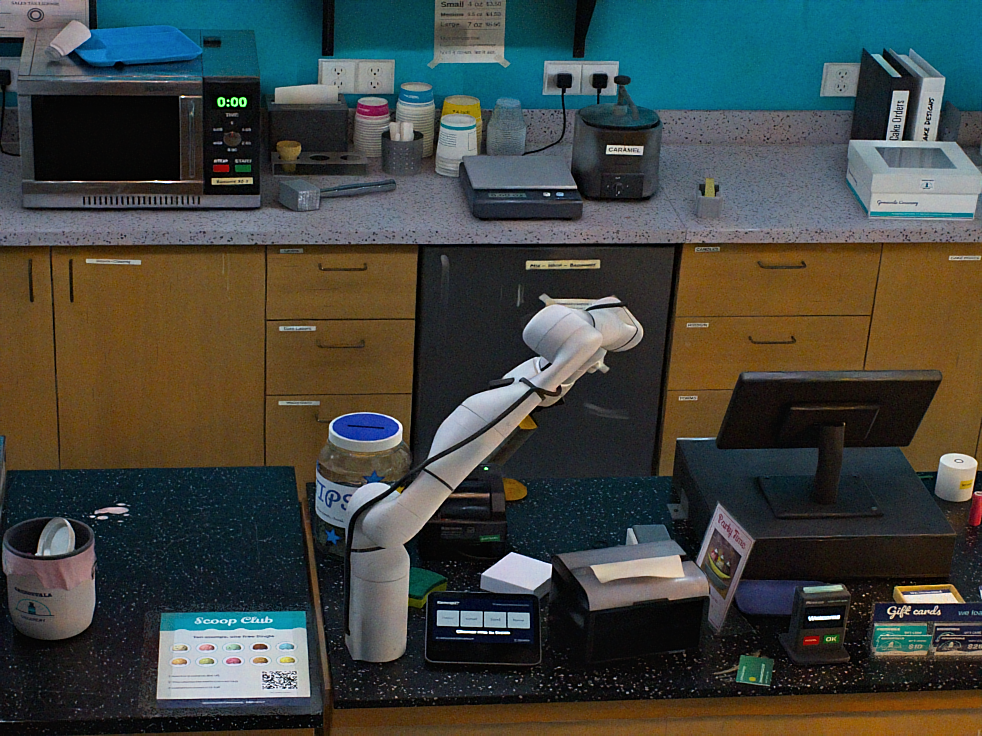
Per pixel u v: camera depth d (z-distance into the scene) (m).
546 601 3.914
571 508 4.233
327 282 5.259
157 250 5.167
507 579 3.915
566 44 5.697
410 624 3.823
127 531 4.009
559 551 4.079
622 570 3.713
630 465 5.615
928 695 3.776
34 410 5.332
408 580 3.675
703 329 5.443
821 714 3.793
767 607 3.923
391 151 5.501
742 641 3.820
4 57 5.532
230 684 3.567
